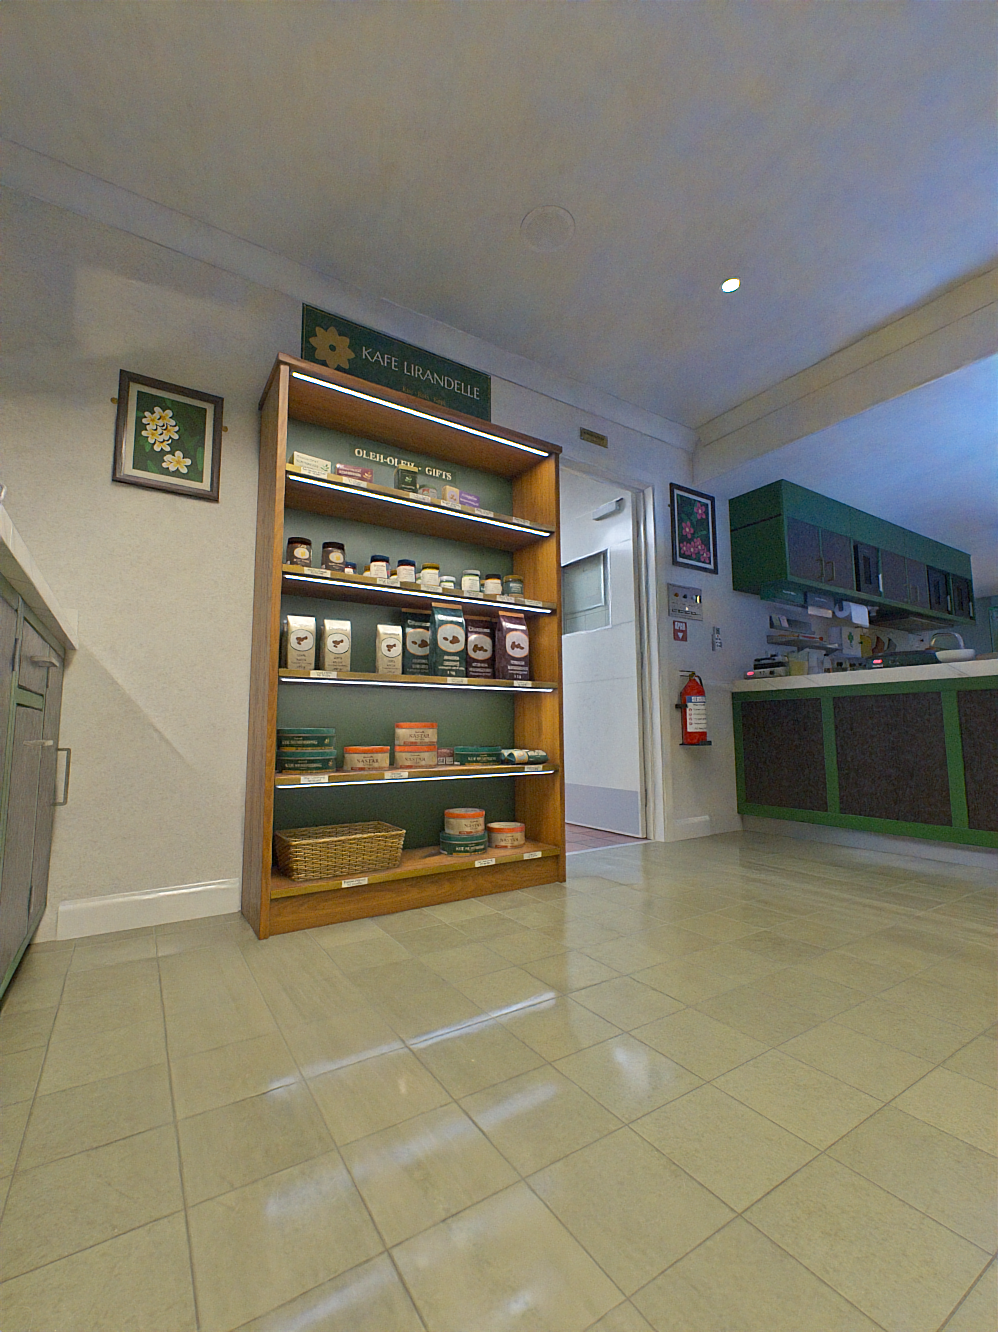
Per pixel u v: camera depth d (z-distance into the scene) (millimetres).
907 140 1780
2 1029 1199
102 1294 633
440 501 2173
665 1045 1125
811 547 3570
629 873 2467
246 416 2152
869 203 1994
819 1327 594
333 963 1530
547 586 2499
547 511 2528
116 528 1895
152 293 2017
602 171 1874
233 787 2014
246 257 2167
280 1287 640
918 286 2370
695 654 3440
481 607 2396
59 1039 1159
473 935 1733
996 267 2269
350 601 2272
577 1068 1051
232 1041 1148
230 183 1909
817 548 3608
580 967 1496
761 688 3419
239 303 2176
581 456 3057
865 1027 1189
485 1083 1007
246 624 2086
